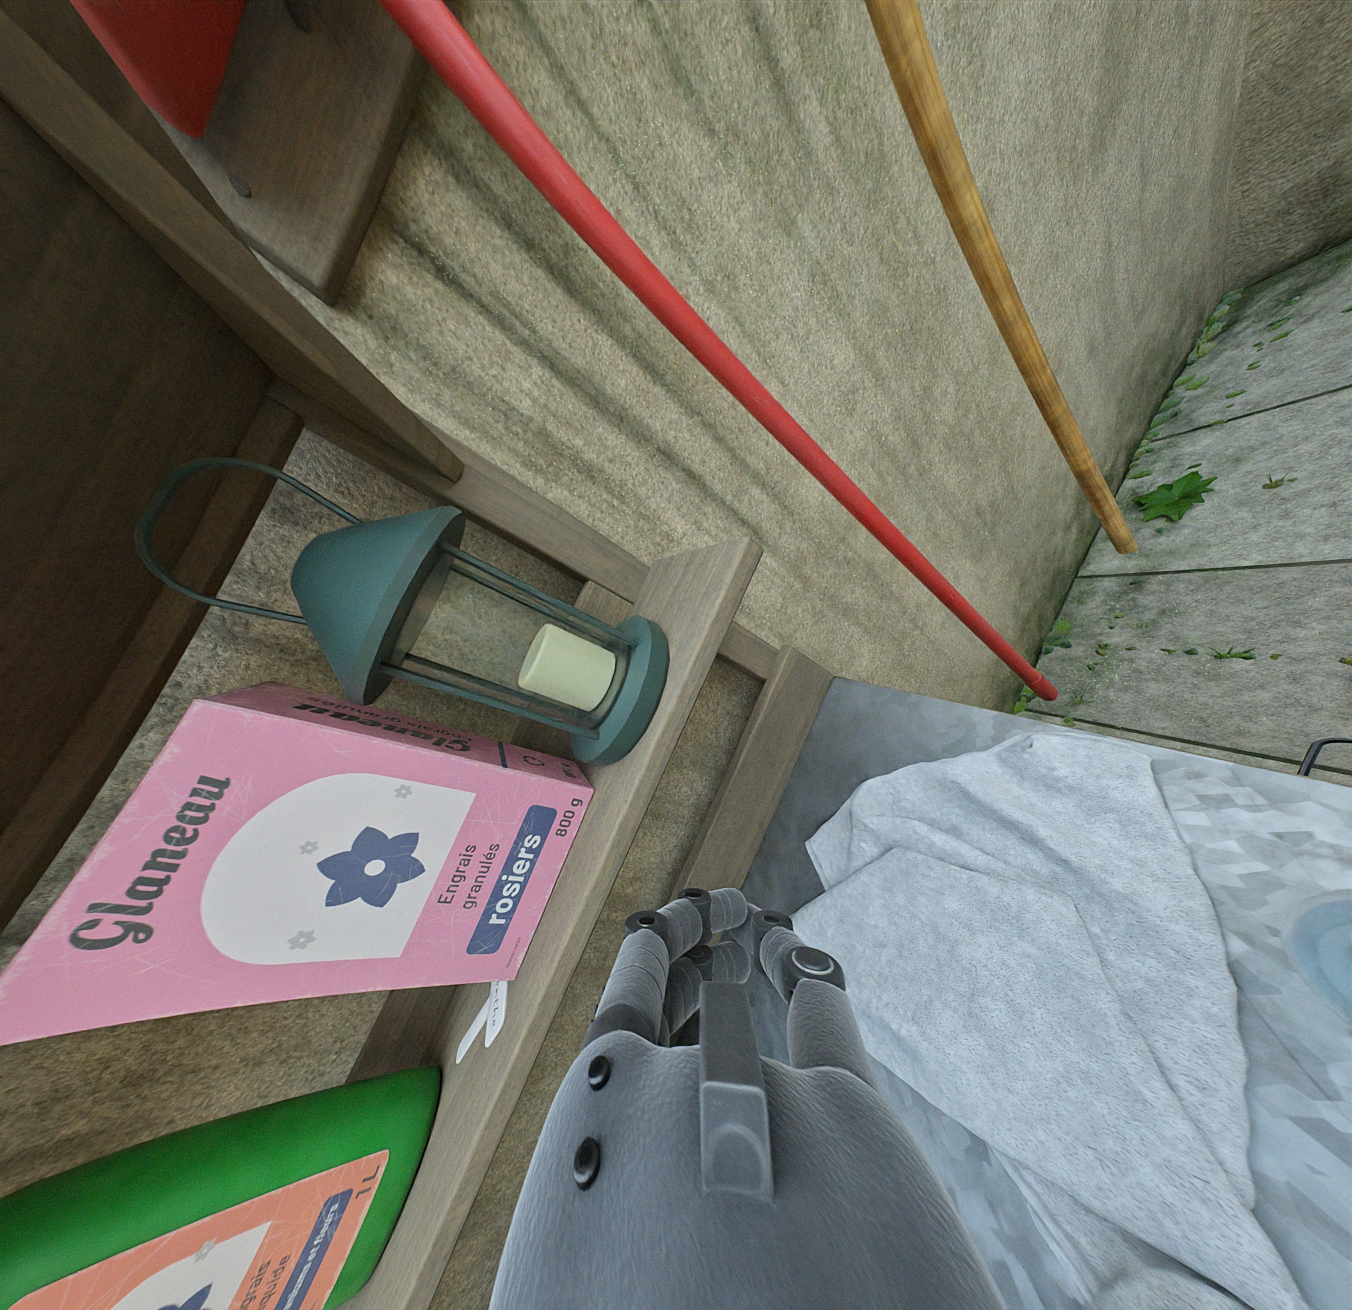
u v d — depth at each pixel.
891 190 0.481
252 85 0.235
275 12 0.236
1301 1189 0.195
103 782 0.231
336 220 0.254
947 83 0.490
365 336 0.281
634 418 0.382
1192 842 0.238
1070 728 0.294
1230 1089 0.203
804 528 0.521
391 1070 0.328
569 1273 0.075
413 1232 0.230
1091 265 0.722
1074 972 0.236
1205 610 0.808
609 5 0.319
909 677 0.719
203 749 0.165
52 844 0.224
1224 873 0.228
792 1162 0.080
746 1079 0.078
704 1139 0.076
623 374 0.369
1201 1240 0.192
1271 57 0.781
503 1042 0.229
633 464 0.390
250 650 0.283
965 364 0.617
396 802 0.202
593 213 0.266
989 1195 0.253
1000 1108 0.242
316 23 0.242
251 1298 0.218
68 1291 0.192
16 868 0.218
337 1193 0.233
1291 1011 0.205
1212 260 0.936
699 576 0.257
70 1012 0.160
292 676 0.296
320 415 0.233
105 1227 0.199
